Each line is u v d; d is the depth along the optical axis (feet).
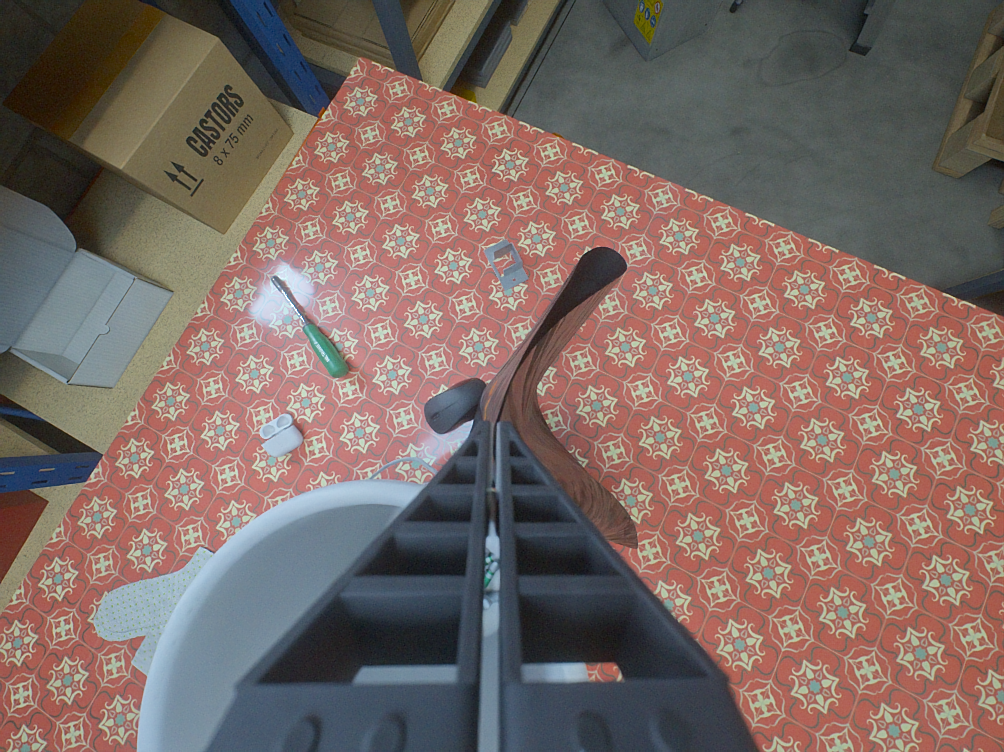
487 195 1.837
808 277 1.676
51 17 2.212
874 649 1.431
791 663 1.440
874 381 1.588
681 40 4.657
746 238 1.723
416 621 0.207
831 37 4.608
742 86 4.574
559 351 1.088
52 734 1.560
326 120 1.963
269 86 3.531
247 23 2.043
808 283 1.672
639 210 1.776
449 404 1.565
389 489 0.743
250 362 1.772
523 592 0.198
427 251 1.809
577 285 1.144
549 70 4.775
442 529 0.241
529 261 1.769
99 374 2.271
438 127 1.916
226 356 1.784
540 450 0.696
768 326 1.652
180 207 2.199
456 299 1.760
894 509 1.504
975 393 1.556
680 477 1.573
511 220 1.808
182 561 1.642
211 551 1.641
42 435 3.093
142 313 2.342
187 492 1.690
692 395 1.624
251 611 0.902
